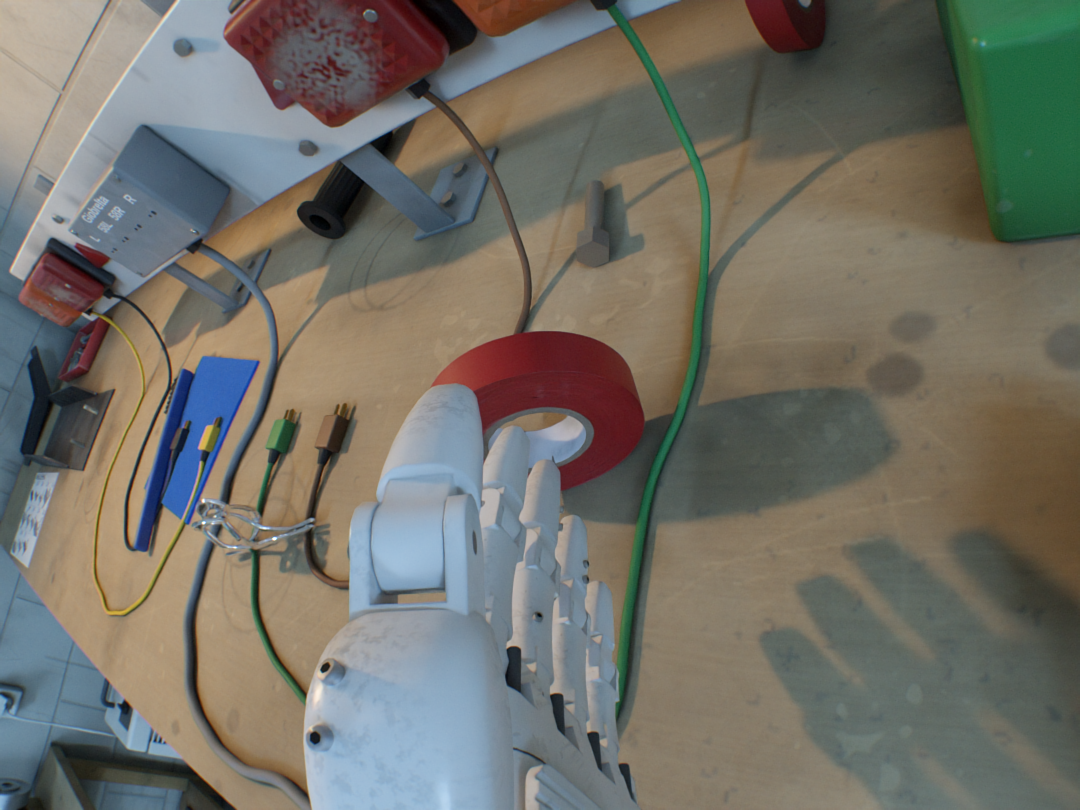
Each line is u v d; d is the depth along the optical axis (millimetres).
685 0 412
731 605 223
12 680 1266
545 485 196
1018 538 172
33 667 1314
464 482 83
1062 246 195
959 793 150
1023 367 191
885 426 216
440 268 435
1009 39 138
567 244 365
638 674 232
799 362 248
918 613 183
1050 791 137
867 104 278
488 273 398
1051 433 177
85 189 447
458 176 471
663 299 304
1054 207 183
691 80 366
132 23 503
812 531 217
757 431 246
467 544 73
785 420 241
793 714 192
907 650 180
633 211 344
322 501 401
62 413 1141
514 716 108
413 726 54
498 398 227
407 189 416
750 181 303
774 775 186
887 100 272
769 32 290
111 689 1481
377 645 61
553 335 230
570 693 153
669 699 220
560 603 178
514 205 415
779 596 214
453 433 88
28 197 855
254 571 411
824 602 203
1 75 590
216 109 341
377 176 408
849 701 183
